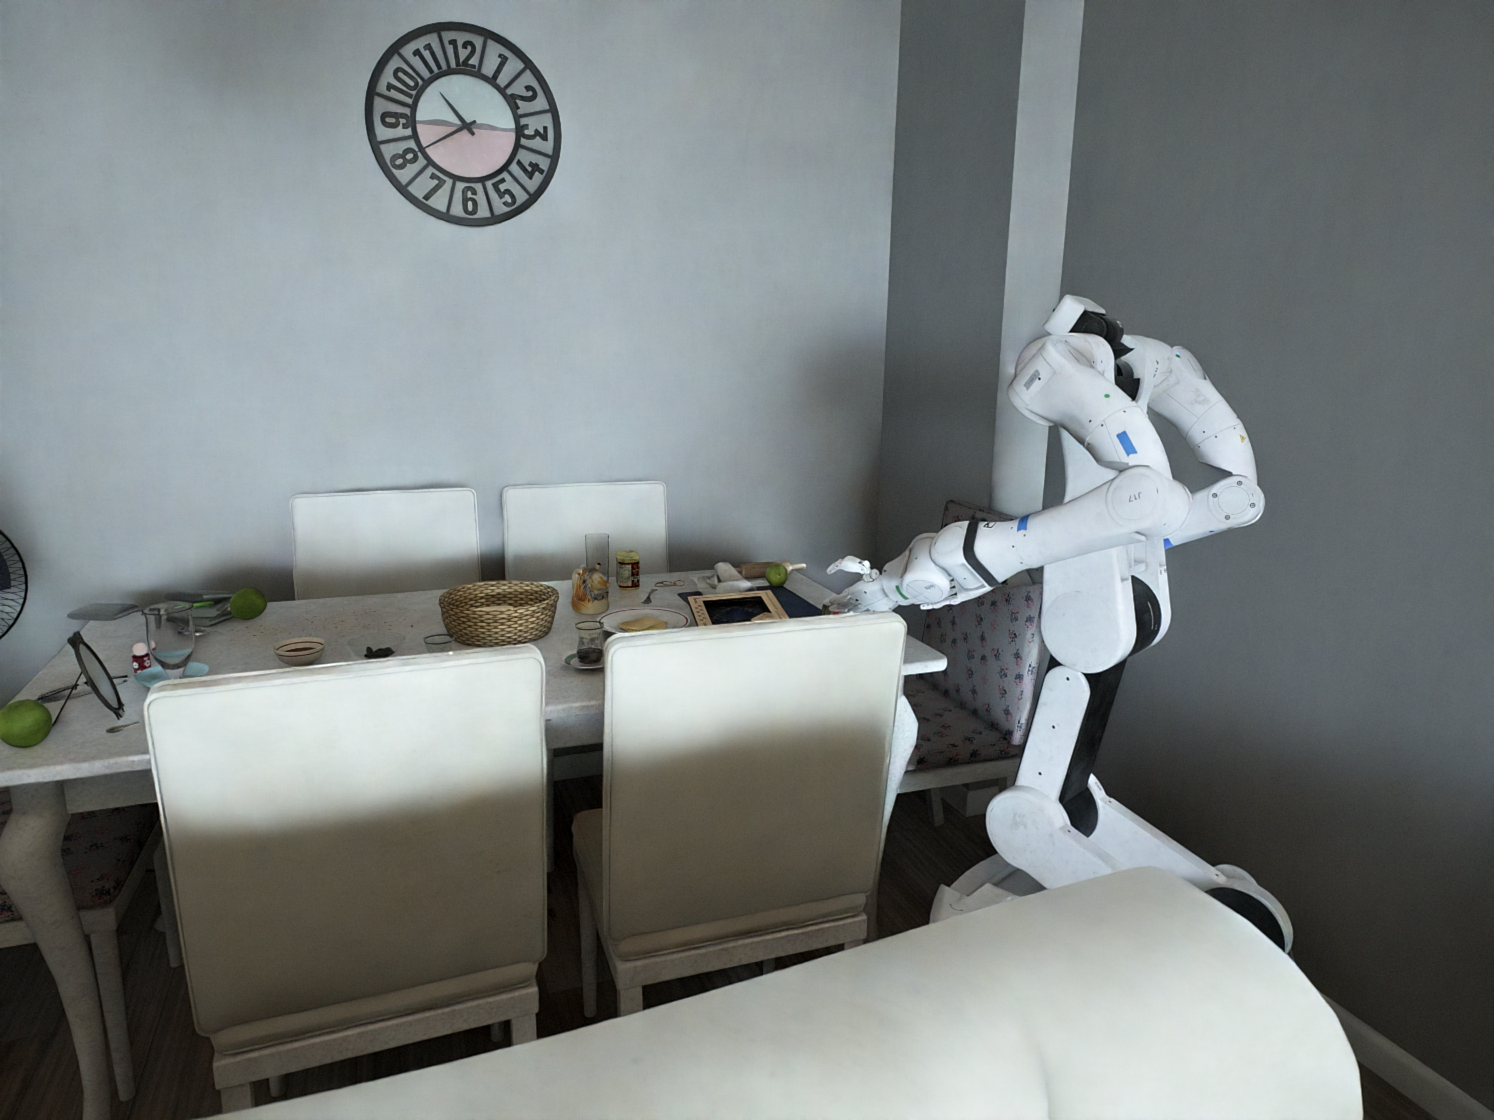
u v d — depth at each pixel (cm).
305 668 123.3
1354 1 179.6
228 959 128.2
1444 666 171.8
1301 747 200.1
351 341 259.2
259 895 126.7
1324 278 188.7
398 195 255.9
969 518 251.8
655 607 220.6
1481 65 160.0
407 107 250.0
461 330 268.6
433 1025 143.1
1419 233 171.1
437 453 273.2
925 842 271.4
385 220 256.1
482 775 133.2
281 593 266.1
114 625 208.2
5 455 236.8
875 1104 65.5
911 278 298.8
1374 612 183.4
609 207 276.1
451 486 276.5
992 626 238.2
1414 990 180.7
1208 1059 72.6
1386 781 183.3
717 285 292.2
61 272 233.1
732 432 303.9
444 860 135.1
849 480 322.5
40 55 223.1
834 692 150.0
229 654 190.8
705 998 74.0
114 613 210.9
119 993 172.0
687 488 302.4
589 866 174.3
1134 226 234.5
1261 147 200.1
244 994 130.8
